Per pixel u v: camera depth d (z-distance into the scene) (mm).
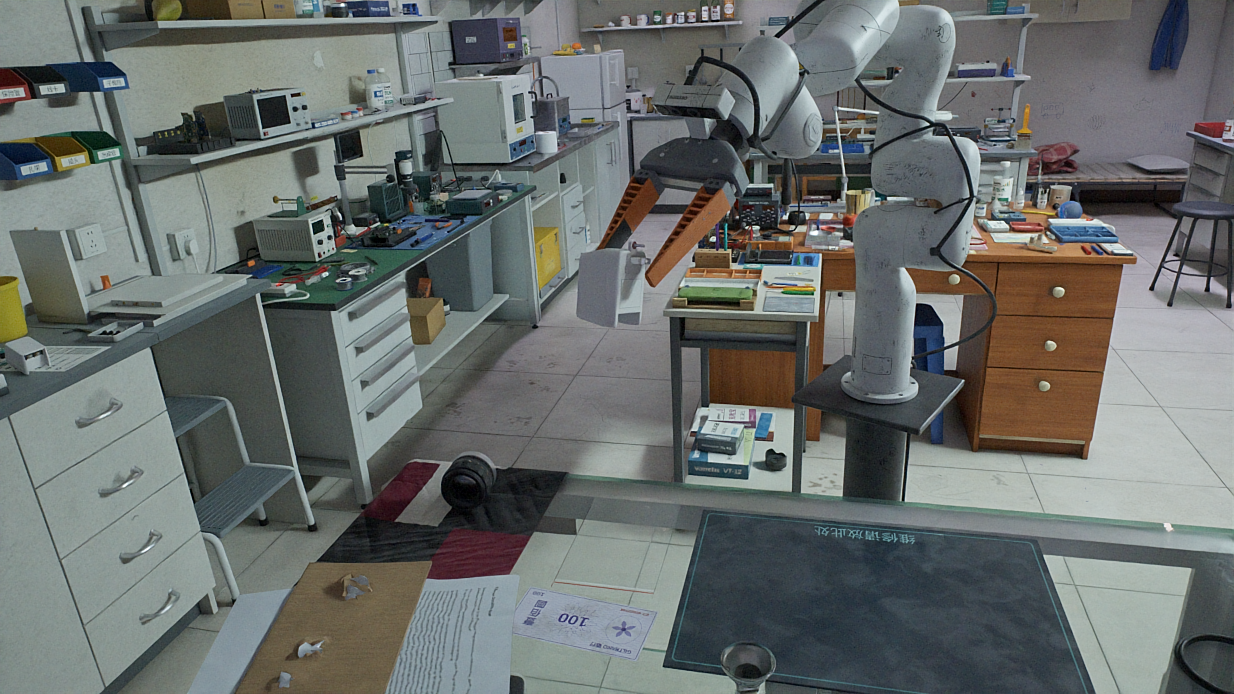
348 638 861
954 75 4654
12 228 2151
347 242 3189
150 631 2070
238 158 2964
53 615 1803
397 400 2948
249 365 2534
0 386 1691
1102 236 2779
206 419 2656
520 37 4788
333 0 3488
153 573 2072
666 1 6648
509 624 876
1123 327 3996
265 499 2467
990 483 2758
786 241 2812
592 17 6827
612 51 6174
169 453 2107
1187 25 5870
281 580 2446
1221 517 2519
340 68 3557
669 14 6533
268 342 2496
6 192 2131
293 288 2578
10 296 2004
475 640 854
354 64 3660
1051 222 2898
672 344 2356
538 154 4508
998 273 2689
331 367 2598
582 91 5895
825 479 2830
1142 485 2703
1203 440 2956
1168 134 6169
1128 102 6154
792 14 6467
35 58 2194
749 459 2545
